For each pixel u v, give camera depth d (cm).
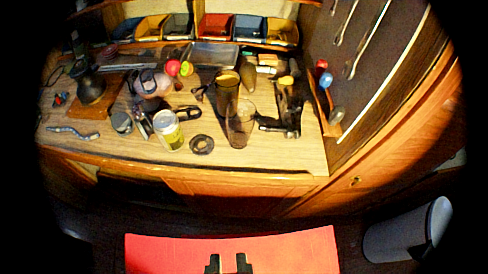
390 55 26.9
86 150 46.0
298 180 48.5
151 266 34.0
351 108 40.9
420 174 54.2
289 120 55.0
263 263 38.1
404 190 74.6
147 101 52.3
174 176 48.3
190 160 49.3
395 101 27.4
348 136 43.2
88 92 49.7
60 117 50.8
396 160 41.6
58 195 75.6
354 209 99.2
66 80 62.1
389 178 52.9
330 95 51.5
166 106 58.5
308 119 61.2
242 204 77.6
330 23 50.6
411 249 65.2
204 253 38.1
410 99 23.9
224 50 77.8
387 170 46.2
